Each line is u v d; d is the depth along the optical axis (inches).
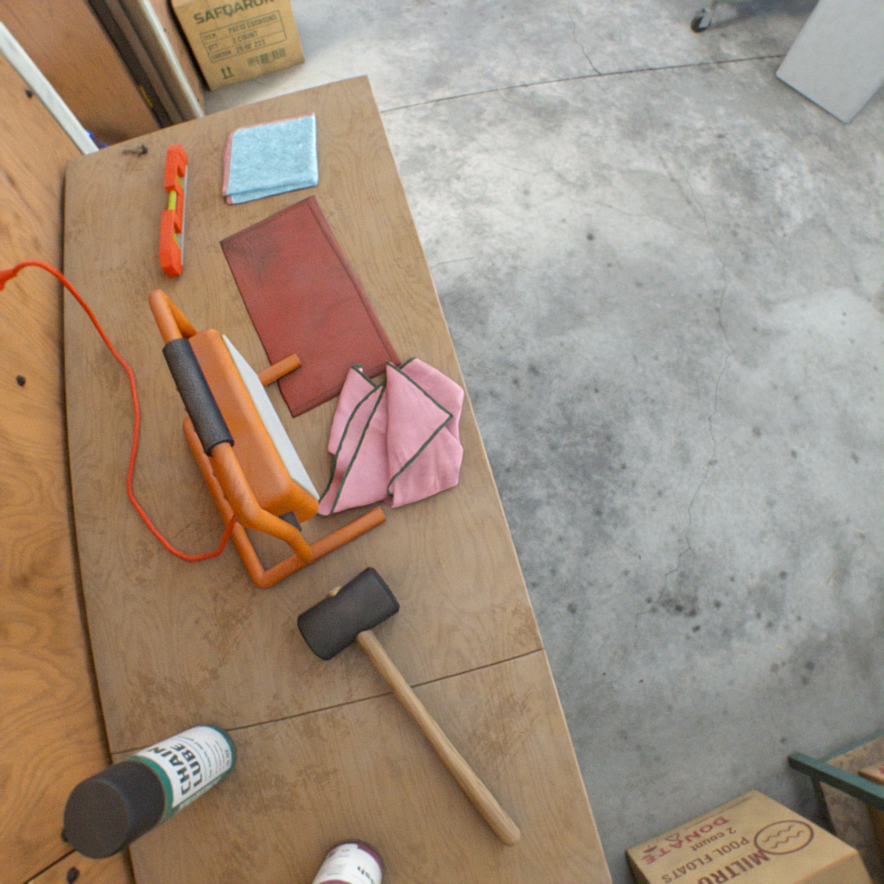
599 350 67.59
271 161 30.91
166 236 28.11
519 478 63.47
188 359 17.11
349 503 25.26
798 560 60.94
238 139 31.44
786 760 55.09
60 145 32.32
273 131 31.56
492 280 70.02
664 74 80.82
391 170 31.09
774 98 80.10
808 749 55.34
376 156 31.38
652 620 59.37
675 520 62.24
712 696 57.13
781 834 44.30
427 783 22.86
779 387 66.56
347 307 28.61
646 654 58.43
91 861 20.02
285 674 24.04
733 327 68.65
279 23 73.06
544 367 66.96
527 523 62.16
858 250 72.40
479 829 22.33
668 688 57.44
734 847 45.26
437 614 24.80
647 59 81.72
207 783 19.98
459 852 22.06
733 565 60.87
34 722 19.54
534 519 62.28
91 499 26.03
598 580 60.54
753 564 60.88
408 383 26.55
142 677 23.86
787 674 57.58
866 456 64.25
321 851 22.00
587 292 69.67
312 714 23.61
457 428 26.34
